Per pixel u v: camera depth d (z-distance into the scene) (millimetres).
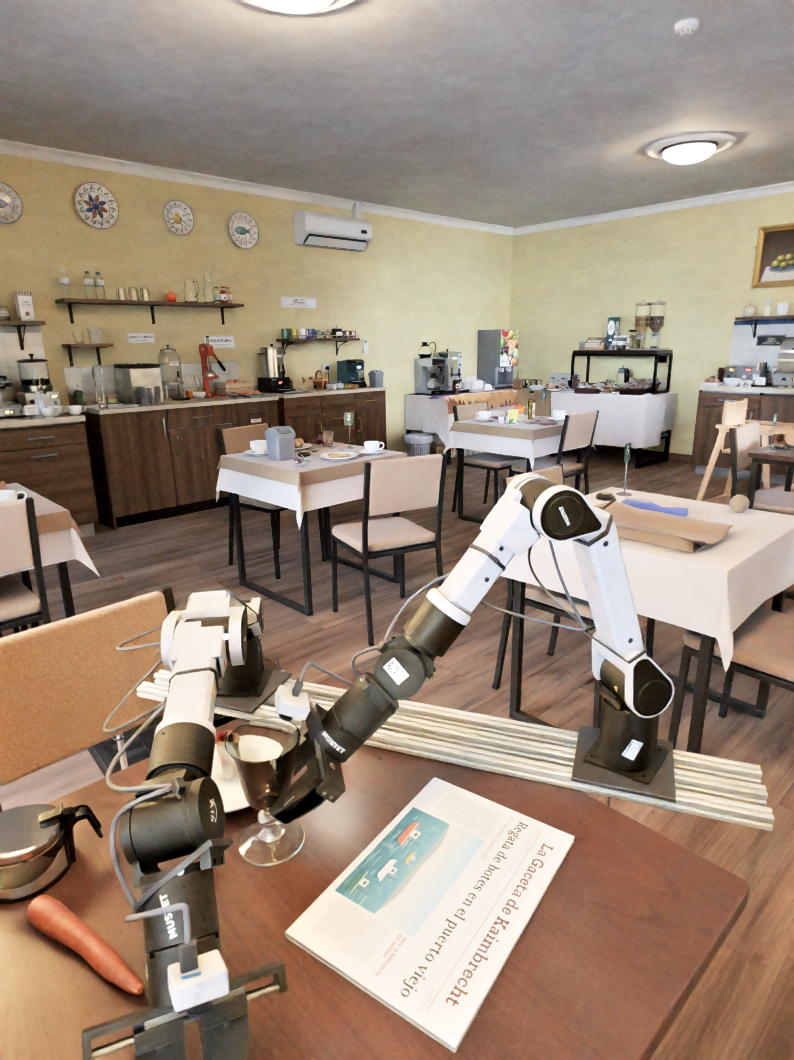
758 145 4770
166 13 2739
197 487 5215
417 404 7304
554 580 2042
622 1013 576
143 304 5119
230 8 2706
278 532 4296
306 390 6173
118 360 5205
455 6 2720
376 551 2913
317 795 726
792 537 2030
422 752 933
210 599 816
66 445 4430
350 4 2690
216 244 5579
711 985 1371
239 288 5803
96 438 4724
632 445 6786
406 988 595
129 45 3024
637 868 734
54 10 2699
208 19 2795
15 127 4122
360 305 6771
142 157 4821
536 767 878
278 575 3776
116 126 4133
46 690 1151
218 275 5645
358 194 6137
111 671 1234
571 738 942
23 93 3574
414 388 7492
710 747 2166
